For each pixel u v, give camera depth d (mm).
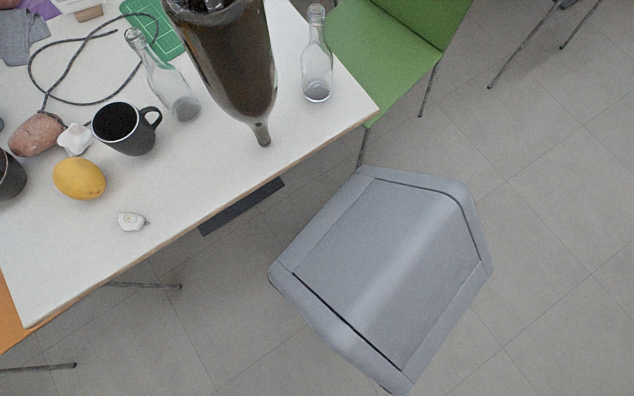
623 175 1425
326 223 656
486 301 1274
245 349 1226
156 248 603
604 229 1356
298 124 672
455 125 1500
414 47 1066
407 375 580
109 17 754
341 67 712
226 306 1271
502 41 1637
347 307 472
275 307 1269
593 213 1376
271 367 1208
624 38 1640
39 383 1194
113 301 1278
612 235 1348
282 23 748
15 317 826
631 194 1400
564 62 1599
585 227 1358
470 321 1252
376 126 1499
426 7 994
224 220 1353
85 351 1225
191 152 654
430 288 534
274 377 1198
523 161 1446
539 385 1188
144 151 619
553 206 1385
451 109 1524
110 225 610
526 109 1523
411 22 1062
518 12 1691
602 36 1644
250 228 1361
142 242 601
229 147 657
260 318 1258
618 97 1540
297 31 741
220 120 675
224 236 1352
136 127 564
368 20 1099
